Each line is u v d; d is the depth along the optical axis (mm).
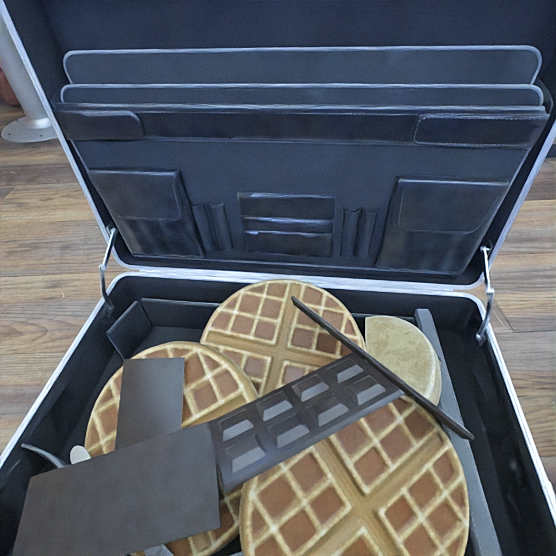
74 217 684
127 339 430
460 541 257
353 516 247
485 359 374
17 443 309
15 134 978
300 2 284
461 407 384
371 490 249
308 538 234
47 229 659
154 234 403
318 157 316
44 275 568
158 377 305
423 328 391
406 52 266
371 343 378
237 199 364
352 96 281
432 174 315
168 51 284
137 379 310
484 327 372
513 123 268
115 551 242
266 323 377
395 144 295
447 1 272
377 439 258
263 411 247
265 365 353
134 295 483
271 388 345
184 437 278
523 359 431
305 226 376
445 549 252
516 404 317
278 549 229
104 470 280
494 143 282
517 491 301
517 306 490
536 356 433
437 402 323
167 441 280
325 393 253
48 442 346
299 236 386
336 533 241
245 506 229
